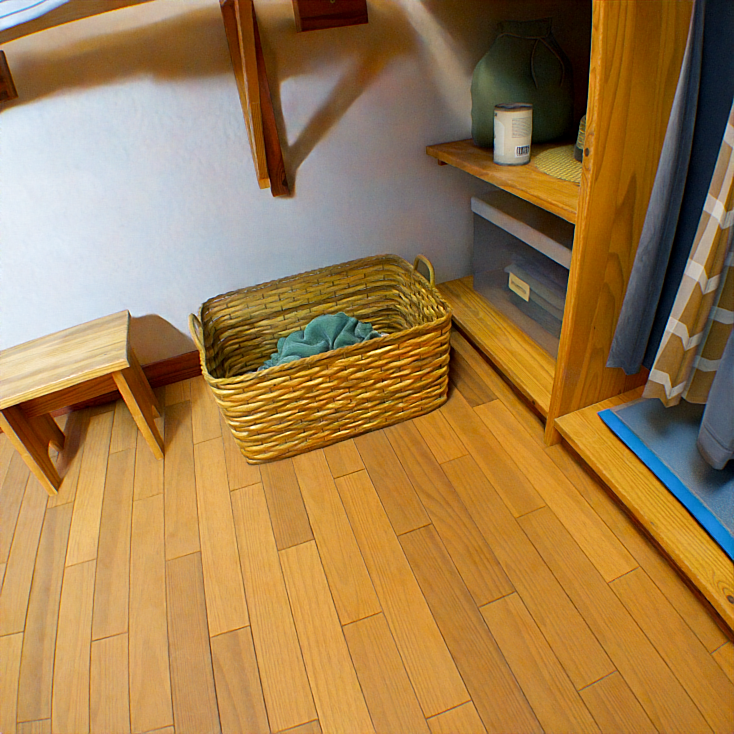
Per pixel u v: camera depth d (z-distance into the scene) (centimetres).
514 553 76.4
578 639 63.7
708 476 69.3
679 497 68.8
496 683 60.7
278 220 112.2
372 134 107.7
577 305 74.2
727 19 45.4
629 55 53.4
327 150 106.6
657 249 60.7
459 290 131.2
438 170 117.4
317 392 91.2
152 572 80.8
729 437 55.8
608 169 61.9
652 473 75.5
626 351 73.2
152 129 92.9
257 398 87.8
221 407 90.0
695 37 44.5
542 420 98.8
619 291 75.6
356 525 84.8
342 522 85.6
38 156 88.0
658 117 59.6
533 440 95.6
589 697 57.0
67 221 96.9
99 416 118.2
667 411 81.2
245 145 100.6
